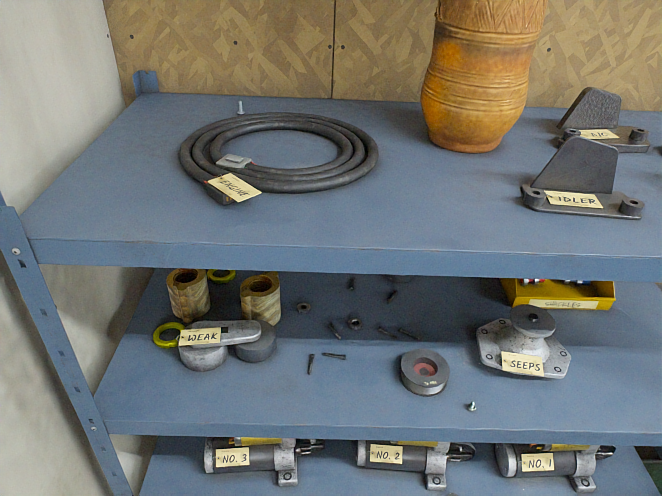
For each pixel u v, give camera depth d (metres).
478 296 0.988
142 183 0.630
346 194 0.627
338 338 0.873
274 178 0.627
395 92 0.932
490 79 0.664
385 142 0.770
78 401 0.692
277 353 0.843
